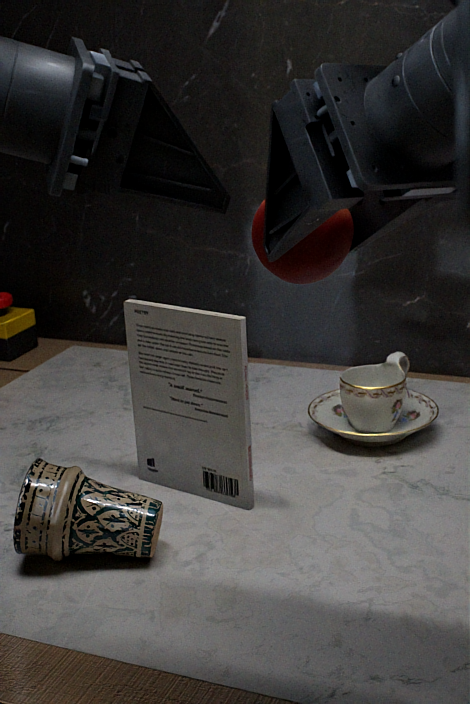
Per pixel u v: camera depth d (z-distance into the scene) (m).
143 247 1.284
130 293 1.314
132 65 0.576
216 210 0.594
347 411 1.003
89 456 1.004
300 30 1.113
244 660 0.674
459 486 0.902
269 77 1.145
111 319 1.339
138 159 0.575
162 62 1.191
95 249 1.314
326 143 0.533
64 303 1.361
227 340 0.835
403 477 0.925
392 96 0.509
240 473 0.871
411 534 0.824
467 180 0.189
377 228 0.616
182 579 0.776
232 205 1.215
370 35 1.084
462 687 0.635
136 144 0.571
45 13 1.231
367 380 1.041
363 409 0.985
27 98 0.527
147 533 0.783
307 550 0.808
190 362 0.866
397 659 0.666
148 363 0.896
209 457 0.887
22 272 1.373
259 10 1.124
